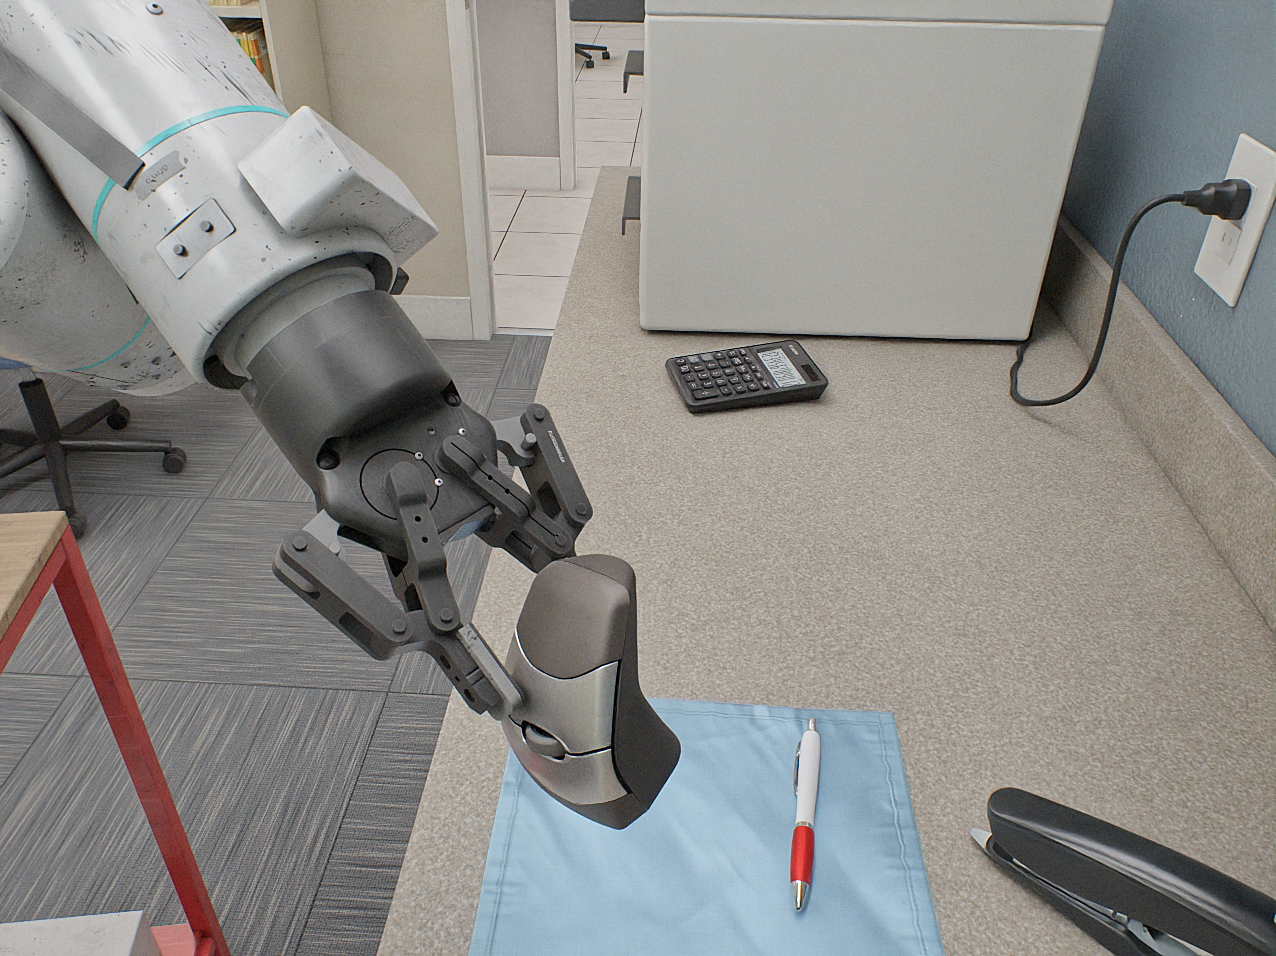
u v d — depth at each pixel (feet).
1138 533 2.808
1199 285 3.026
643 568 2.650
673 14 3.167
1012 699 2.281
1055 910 1.847
